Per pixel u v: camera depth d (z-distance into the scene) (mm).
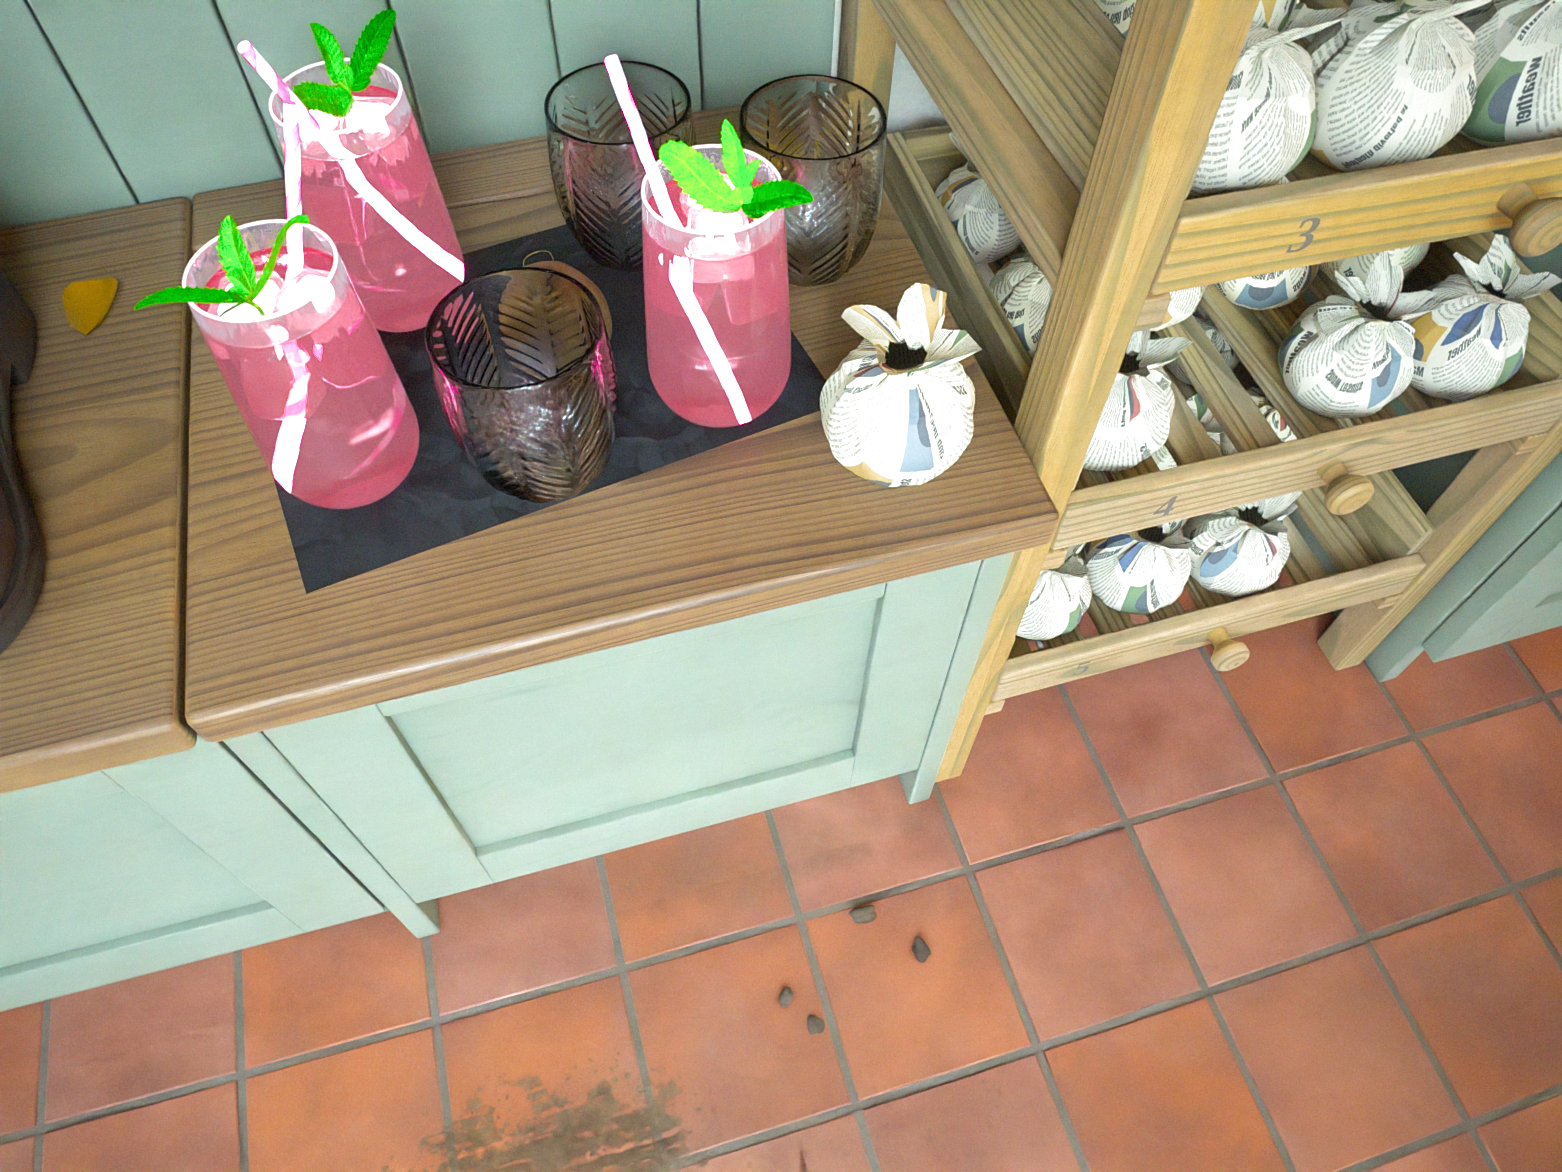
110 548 538
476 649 510
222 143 674
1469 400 701
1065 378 539
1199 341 771
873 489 567
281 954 875
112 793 587
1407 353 684
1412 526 877
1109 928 900
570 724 672
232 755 578
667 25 696
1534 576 847
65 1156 789
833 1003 863
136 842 639
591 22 680
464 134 717
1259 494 698
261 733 568
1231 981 879
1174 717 1009
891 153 792
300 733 577
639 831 828
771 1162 800
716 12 698
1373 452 695
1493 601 877
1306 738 999
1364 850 940
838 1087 829
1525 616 928
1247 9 385
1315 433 725
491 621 518
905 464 531
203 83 641
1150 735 999
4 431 558
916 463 531
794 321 635
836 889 914
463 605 523
